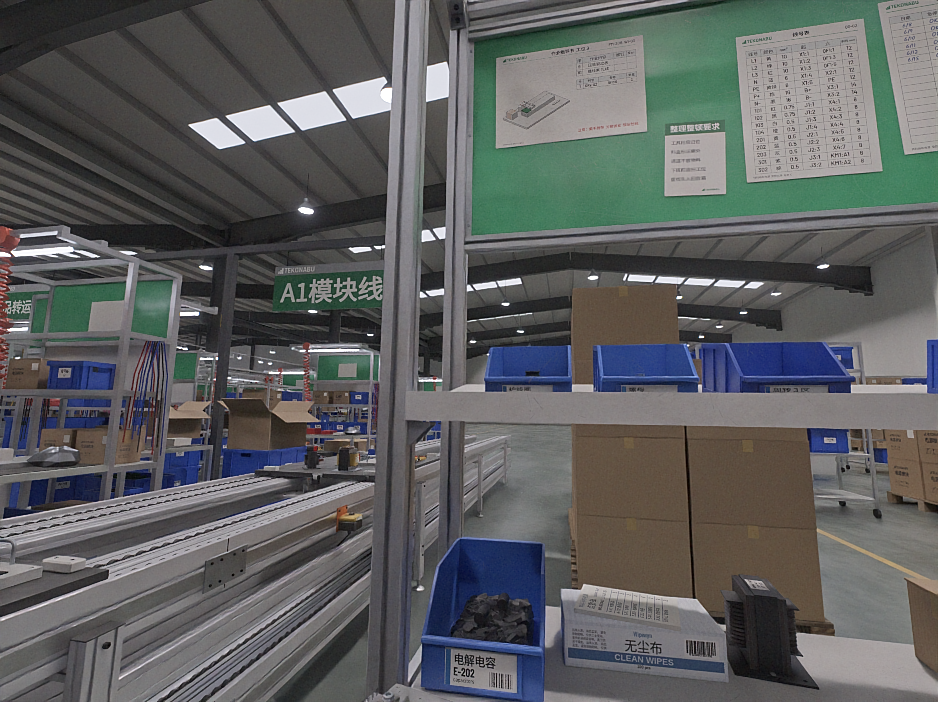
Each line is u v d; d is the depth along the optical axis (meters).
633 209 0.854
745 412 0.478
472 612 0.675
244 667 1.393
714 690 0.566
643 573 2.307
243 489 2.190
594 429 2.454
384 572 0.549
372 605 0.537
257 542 1.389
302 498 1.946
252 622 1.361
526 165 0.913
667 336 2.442
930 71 0.776
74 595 0.873
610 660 0.607
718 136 0.837
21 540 1.300
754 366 0.625
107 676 0.892
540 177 0.903
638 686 0.572
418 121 0.628
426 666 0.558
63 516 1.566
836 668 0.620
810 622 2.119
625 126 0.878
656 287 2.490
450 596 0.711
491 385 0.557
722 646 0.589
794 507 2.205
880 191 0.768
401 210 0.617
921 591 0.635
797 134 0.808
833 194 0.783
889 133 0.778
